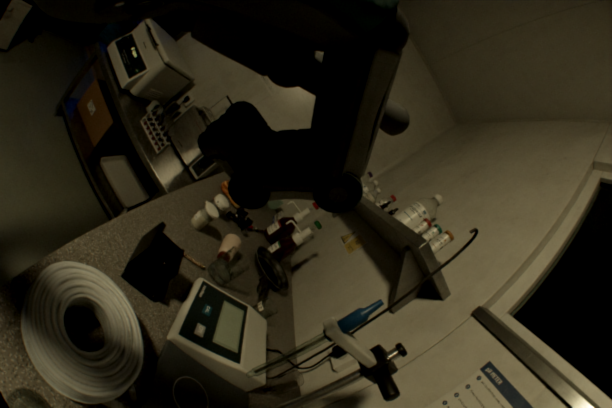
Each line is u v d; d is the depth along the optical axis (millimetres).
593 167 548
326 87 69
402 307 650
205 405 218
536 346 331
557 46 632
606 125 573
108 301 162
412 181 1396
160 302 299
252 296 641
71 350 78
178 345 262
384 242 1016
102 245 227
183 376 225
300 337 760
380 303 224
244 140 64
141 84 833
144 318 243
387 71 50
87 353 96
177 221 491
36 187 396
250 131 73
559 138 783
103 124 814
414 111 1792
